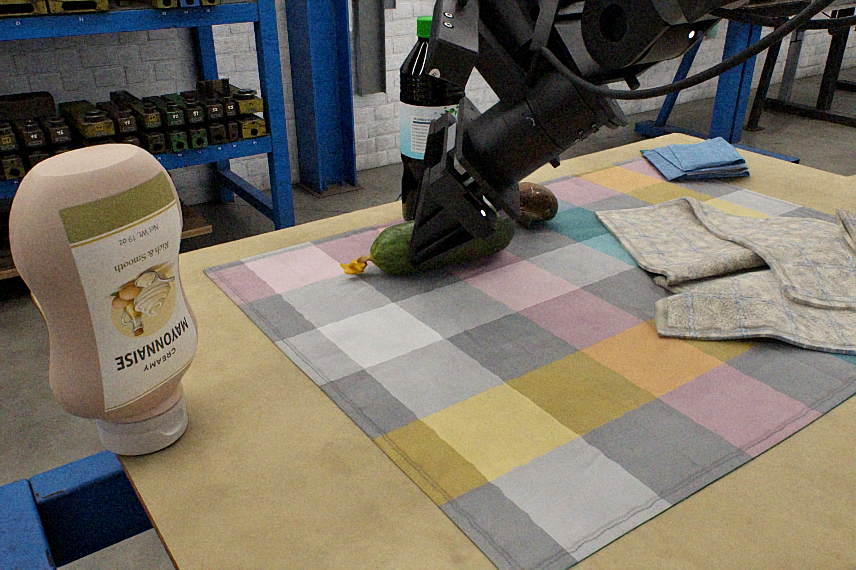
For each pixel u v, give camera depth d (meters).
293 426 0.486
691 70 4.873
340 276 0.679
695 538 0.400
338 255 0.720
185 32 3.031
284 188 2.752
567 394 0.515
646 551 0.392
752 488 0.434
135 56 2.959
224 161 3.249
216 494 0.431
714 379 0.531
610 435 0.476
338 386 0.524
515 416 0.493
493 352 0.563
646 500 0.424
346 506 0.422
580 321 0.605
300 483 0.438
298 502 0.425
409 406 0.503
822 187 0.886
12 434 1.887
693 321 0.585
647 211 0.808
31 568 0.576
